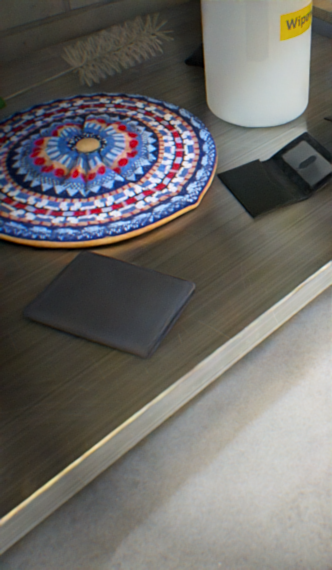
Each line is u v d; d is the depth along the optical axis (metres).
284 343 0.771
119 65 0.858
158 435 0.668
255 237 0.619
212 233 0.620
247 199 0.658
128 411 0.466
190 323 0.532
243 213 0.646
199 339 0.520
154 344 0.510
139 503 0.613
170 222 0.629
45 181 0.641
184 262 0.587
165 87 0.834
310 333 0.785
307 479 0.641
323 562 0.581
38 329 0.519
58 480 0.425
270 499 0.623
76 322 0.514
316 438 0.676
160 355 0.506
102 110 0.759
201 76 0.863
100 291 0.541
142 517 0.603
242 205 0.654
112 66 0.822
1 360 0.494
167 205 0.629
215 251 0.601
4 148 0.689
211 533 0.595
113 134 0.697
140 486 0.626
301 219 0.644
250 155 0.726
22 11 0.880
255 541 0.592
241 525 0.602
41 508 0.424
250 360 0.749
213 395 0.709
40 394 0.472
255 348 0.763
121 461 0.644
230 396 0.710
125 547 0.581
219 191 0.671
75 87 0.821
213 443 0.665
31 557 0.570
